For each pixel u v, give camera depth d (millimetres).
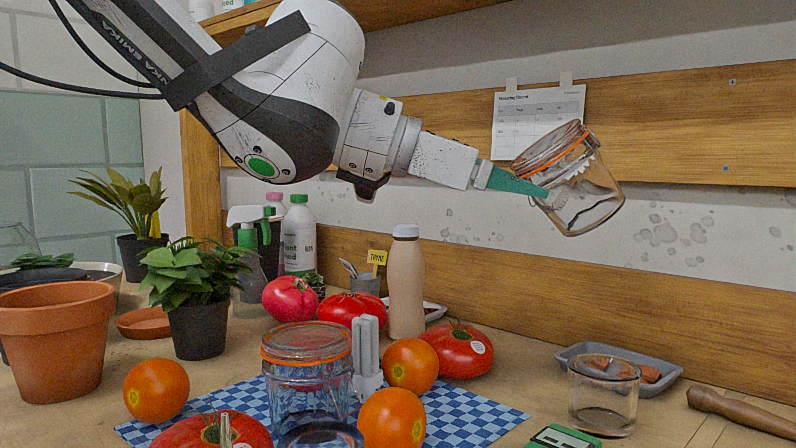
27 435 556
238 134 425
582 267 769
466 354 666
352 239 1106
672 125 669
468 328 719
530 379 688
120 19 376
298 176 452
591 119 739
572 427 569
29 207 1623
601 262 774
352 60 484
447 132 911
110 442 542
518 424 575
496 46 856
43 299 692
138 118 1828
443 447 529
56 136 1657
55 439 548
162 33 375
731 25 636
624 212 744
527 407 613
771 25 610
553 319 809
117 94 388
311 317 916
